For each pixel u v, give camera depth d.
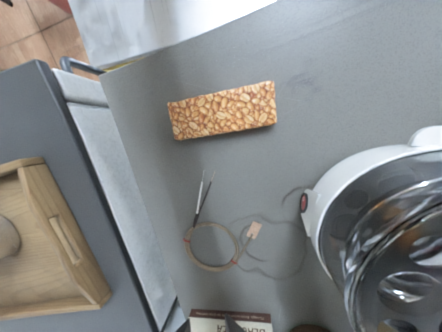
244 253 0.261
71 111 0.269
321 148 0.204
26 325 0.410
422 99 0.177
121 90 0.232
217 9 0.314
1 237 0.304
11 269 0.353
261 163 0.222
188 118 0.210
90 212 0.291
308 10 0.175
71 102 0.285
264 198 0.233
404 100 0.179
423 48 0.168
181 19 0.328
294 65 0.188
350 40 0.175
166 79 0.217
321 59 0.182
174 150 0.240
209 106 0.202
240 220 0.248
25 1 1.081
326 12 0.173
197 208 0.251
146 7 0.335
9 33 1.152
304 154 0.209
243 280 0.275
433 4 0.160
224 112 0.200
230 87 0.206
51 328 0.397
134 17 0.343
